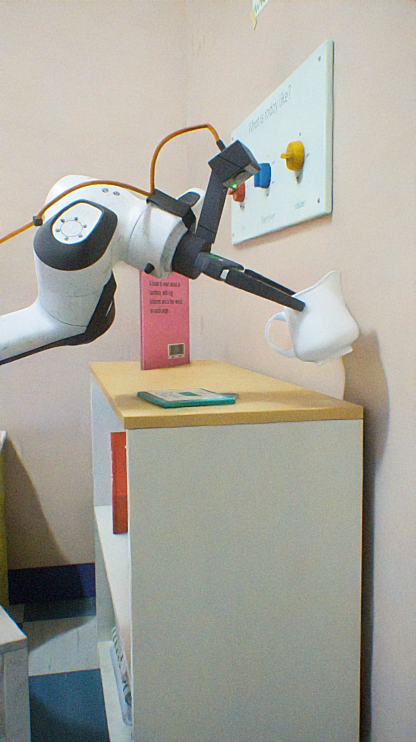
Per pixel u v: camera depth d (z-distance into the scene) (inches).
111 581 47.71
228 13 61.47
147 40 79.41
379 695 36.11
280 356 50.22
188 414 33.45
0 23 76.09
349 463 35.38
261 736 35.79
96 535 66.06
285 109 45.93
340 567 35.81
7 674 42.79
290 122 45.06
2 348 34.64
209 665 34.85
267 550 34.91
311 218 42.53
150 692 34.35
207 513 34.09
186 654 34.55
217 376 50.88
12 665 42.91
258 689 35.51
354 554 35.91
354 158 37.12
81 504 82.80
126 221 34.85
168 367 58.76
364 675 37.83
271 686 35.64
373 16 34.50
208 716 35.09
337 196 39.46
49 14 77.03
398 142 32.42
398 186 32.54
